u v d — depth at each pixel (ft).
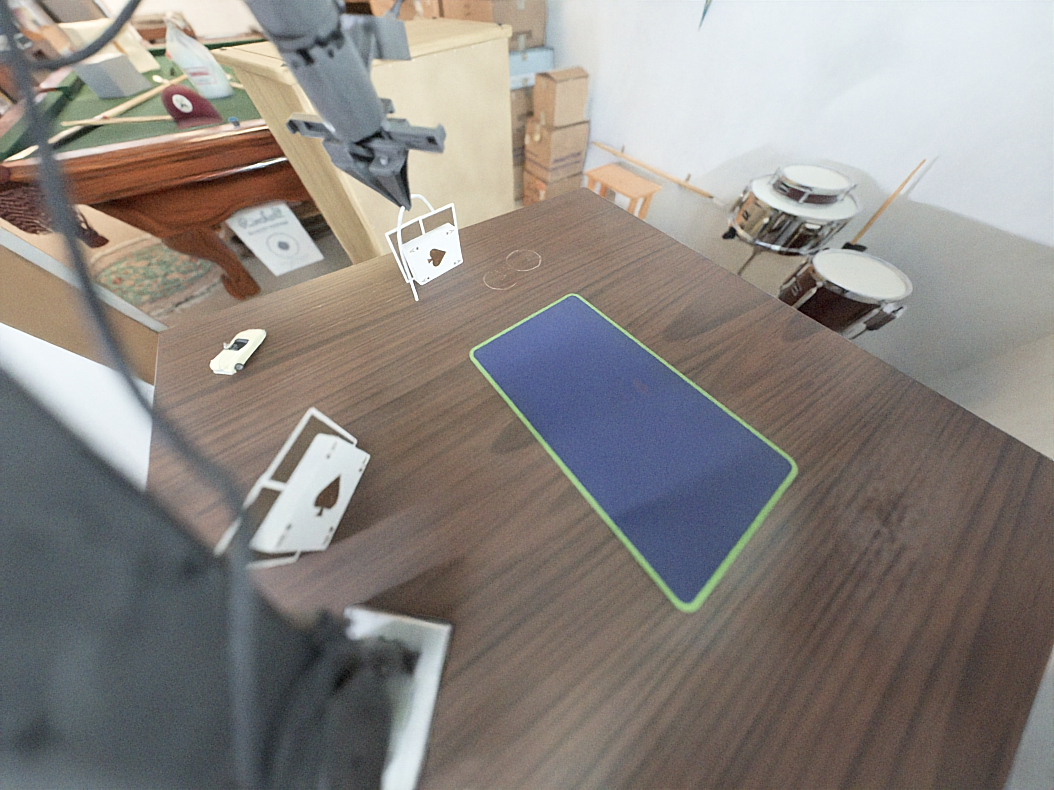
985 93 2.490
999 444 0.968
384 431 1.011
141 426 2.042
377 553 0.805
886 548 0.803
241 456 0.964
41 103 0.254
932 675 0.663
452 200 3.614
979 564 0.781
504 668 0.674
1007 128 2.483
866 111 3.039
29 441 0.173
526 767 0.592
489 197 4.101
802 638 0.700
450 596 0.750
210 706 0.248
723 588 0.756
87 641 0.183
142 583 0.215
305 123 0.903
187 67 4.360
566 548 0.809
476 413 1.048
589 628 0.713
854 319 2.723
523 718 0.630
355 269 1.531
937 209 2.964
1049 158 2.400
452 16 5.796
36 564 0.168
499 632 0.710
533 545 0.813
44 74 9.950
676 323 1.293
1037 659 0.676
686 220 5.178
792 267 4.211
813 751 0.601
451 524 0.845
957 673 0.664
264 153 3.733
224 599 0.271
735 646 0.693
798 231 3.015
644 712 0.634
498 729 0.621
